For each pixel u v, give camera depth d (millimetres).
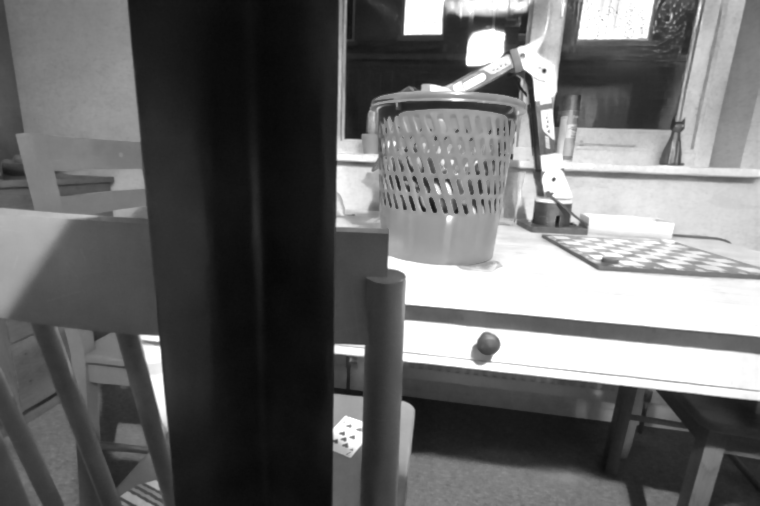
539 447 1345
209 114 172
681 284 596
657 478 1230
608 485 1195
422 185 622
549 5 1377
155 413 314
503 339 604
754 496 1176
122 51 1492
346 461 631
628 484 1202
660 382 584
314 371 193
